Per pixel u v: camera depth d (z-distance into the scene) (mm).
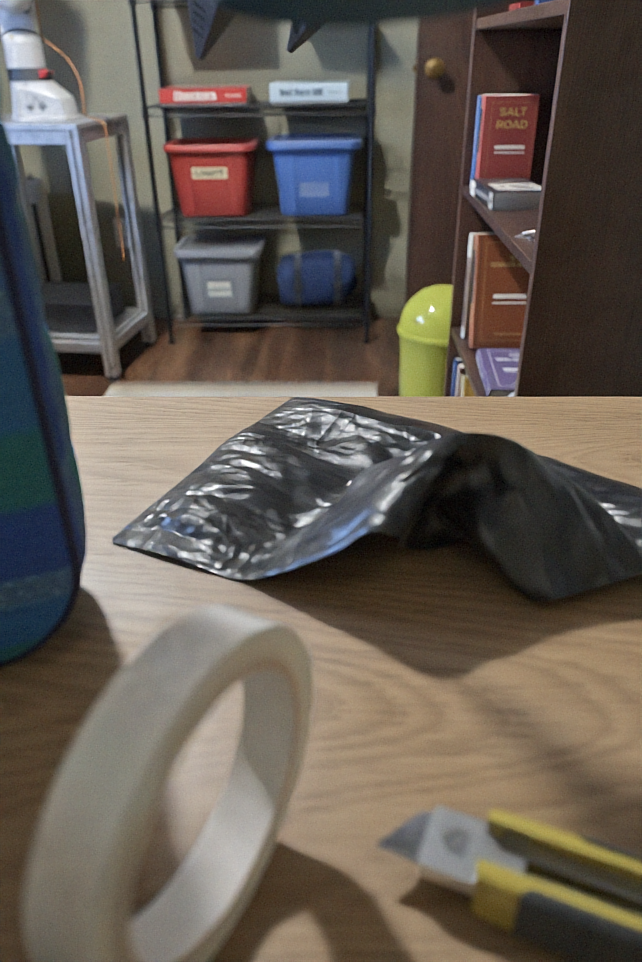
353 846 240
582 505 347
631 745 273
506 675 304
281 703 225
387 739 277
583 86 875
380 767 266
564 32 852
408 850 226
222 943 214
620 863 211
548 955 210
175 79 2688
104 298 2378
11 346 248
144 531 390
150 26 2607
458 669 307
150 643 178
